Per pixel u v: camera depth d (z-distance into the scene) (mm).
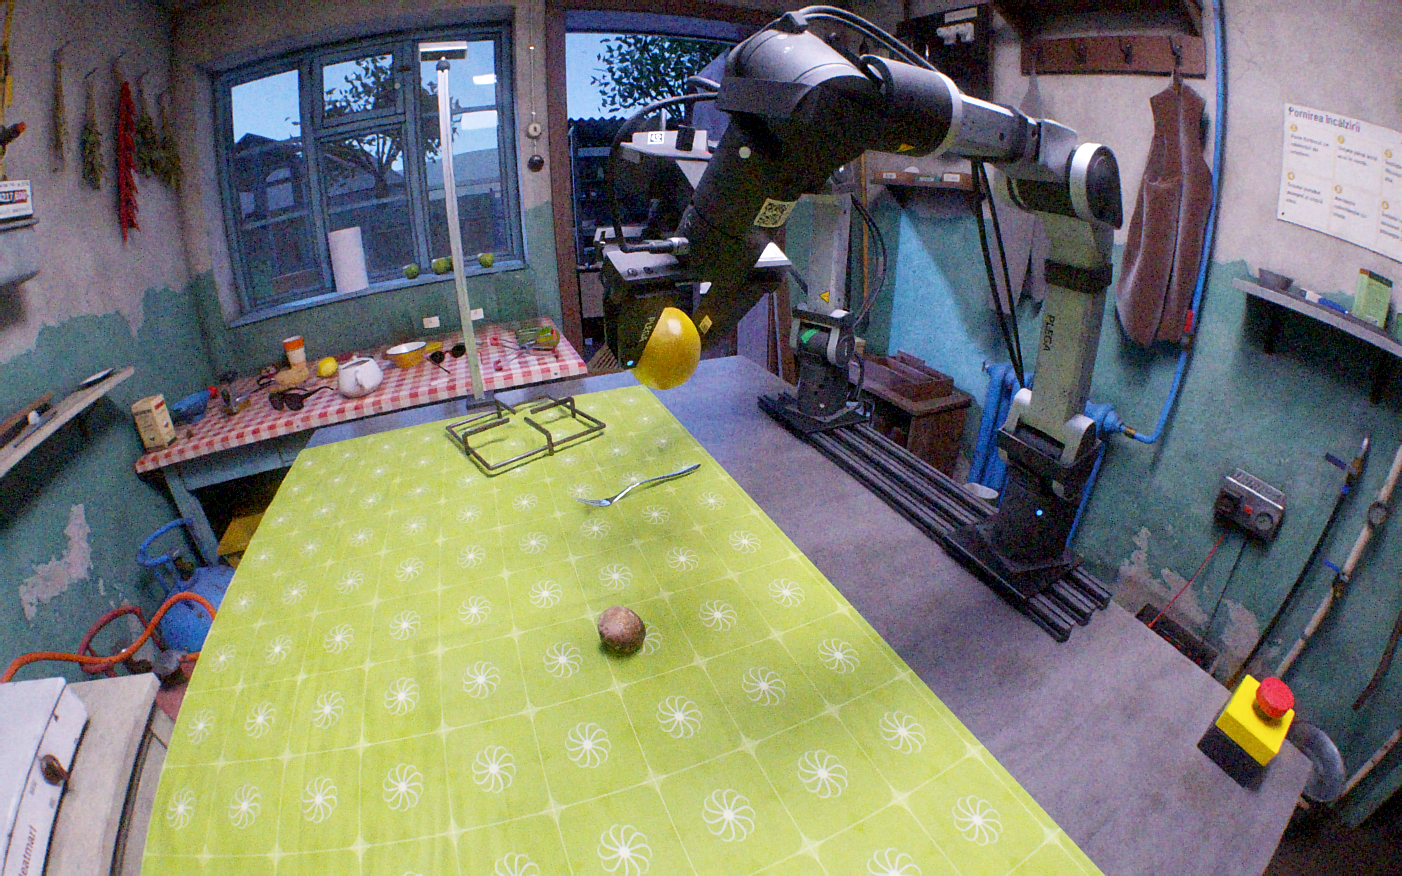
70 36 349
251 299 1526
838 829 309
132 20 569
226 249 1373
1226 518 998
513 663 448
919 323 2003
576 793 336
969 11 1270
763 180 262
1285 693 247
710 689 429
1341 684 628
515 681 430
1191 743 307
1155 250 960
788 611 513
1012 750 349
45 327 535
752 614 511
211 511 1278
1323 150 523
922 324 1989
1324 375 686
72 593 561
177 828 221
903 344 2117
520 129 1583
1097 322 393
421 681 419
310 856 248
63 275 583
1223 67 674
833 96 208
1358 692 572
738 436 873
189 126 1013
